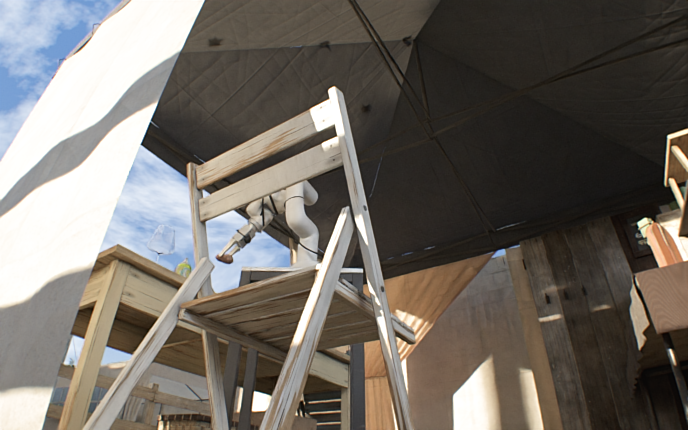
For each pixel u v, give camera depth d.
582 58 2.306
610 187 3.016
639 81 2.264
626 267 2.654
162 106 2.486
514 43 2.467
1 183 1.195
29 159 1.069
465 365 3.732
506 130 3.005
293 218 1.548
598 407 2.346
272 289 0.706
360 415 1.114
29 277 0.589
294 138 0.840
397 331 0.814
